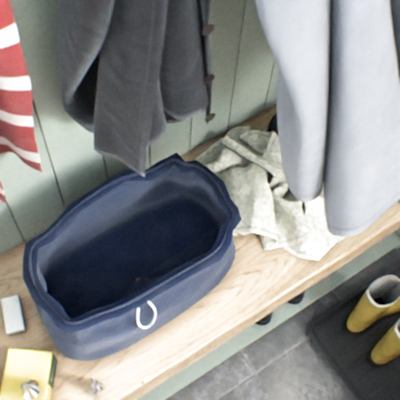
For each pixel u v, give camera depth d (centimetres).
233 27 119.4
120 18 76.1
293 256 139.0
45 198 128.4
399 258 190.0
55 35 94.5
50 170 121.6
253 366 174.5
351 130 89.9
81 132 117.8
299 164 95.1
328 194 101.7
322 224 141.2
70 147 119.5
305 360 175.8
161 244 138.5
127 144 94.9
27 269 114.1
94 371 126.6
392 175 98.6
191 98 92.5
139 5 73.9
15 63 81.3
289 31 77.3
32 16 88.9
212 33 117.1
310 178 98.1
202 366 167.9
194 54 86.9
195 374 166.9
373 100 87.3
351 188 96.9
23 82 85.4
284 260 138.5
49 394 121.6
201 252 138.1
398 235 186.3
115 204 125.7
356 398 169.1
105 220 130.5
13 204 123.3
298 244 138.7
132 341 125.5
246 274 136.7
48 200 129.6
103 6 72.1
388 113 90.1
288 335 178.6
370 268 188.2
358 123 89.0
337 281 179.6
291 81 81.7
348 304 182.5
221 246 117.0
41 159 117.1
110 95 88.6
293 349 177.1
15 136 98.8
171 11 78.9
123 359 127.9
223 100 138.9
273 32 77.6
